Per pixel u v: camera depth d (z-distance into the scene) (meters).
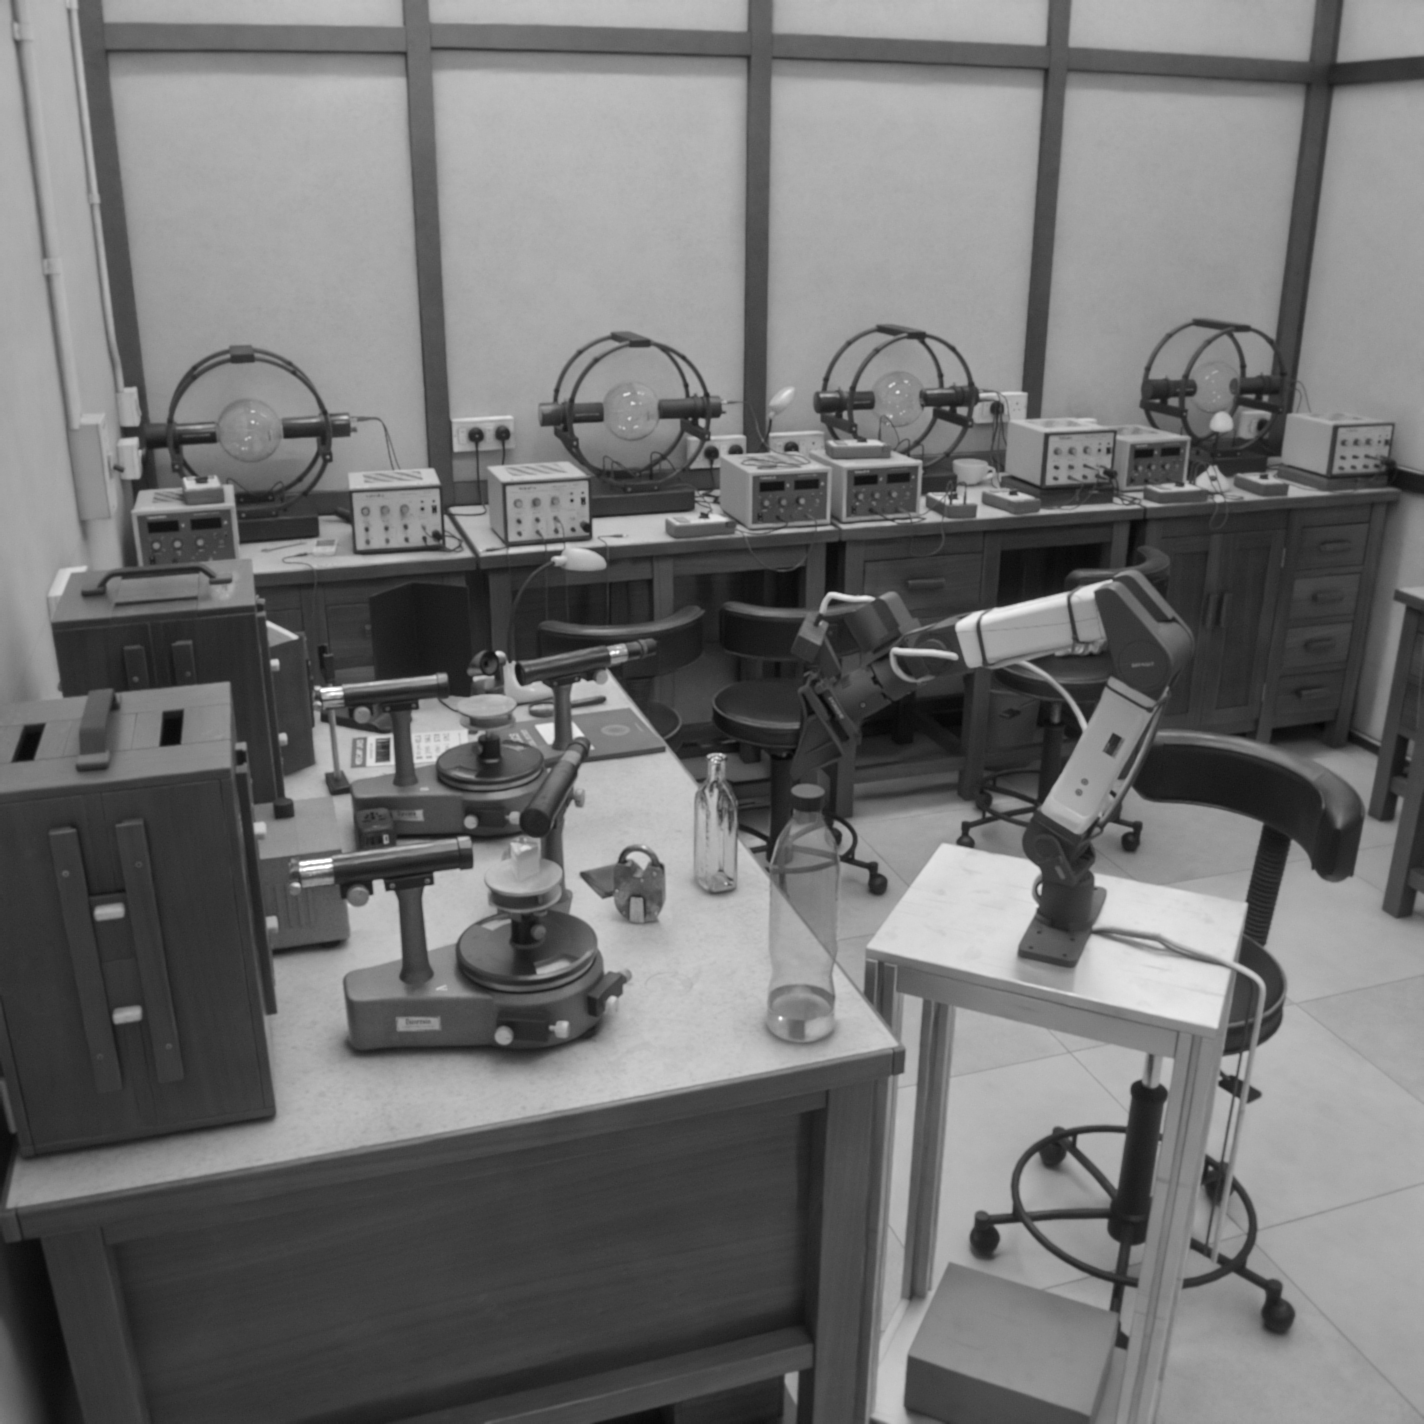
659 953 1.689
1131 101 4.270
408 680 1.937
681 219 3.973
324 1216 1.426
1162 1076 2.915
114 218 3.502
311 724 2.210
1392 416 4.375
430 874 1.456
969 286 4.313
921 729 4.491
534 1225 1.512
